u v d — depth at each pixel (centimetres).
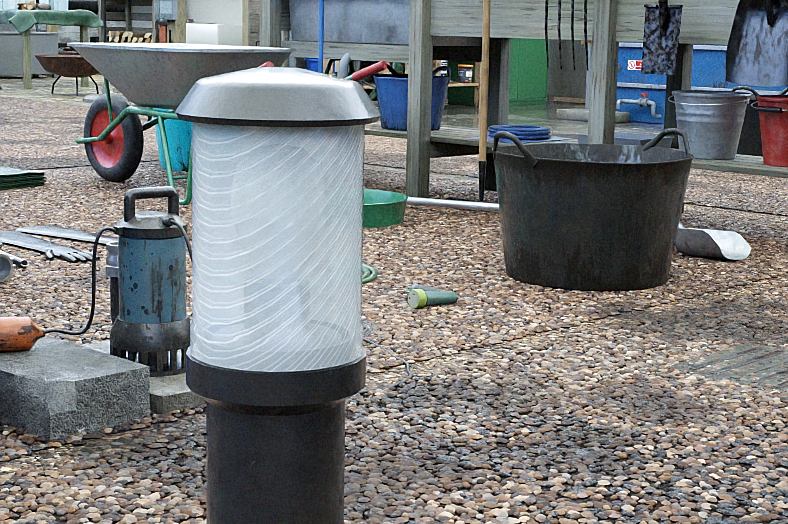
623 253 377.1
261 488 85.5
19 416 243.1
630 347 314.6
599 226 373.9
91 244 438.5
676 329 334.9
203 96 82.0
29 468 223.8
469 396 271.1
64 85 1383.4
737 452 238.9
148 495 212.0
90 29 1951.8
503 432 249.1
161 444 236.1
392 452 234.9
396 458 231.4
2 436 238.4
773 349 315.7
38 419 239.0
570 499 214.8
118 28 1638.7
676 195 382.2
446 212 528.5
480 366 294.7
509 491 216.4
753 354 310.4
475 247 449.1
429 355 303.7
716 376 290.2
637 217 374.9
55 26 1562.8
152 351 265.7
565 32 509.3
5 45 1479.6
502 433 246.6
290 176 84.1
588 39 502.6
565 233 376.6
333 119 80.8
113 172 596.7
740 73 447.0
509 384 280.2
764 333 332.0
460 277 396.4
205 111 81.1
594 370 292.8
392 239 461.9
